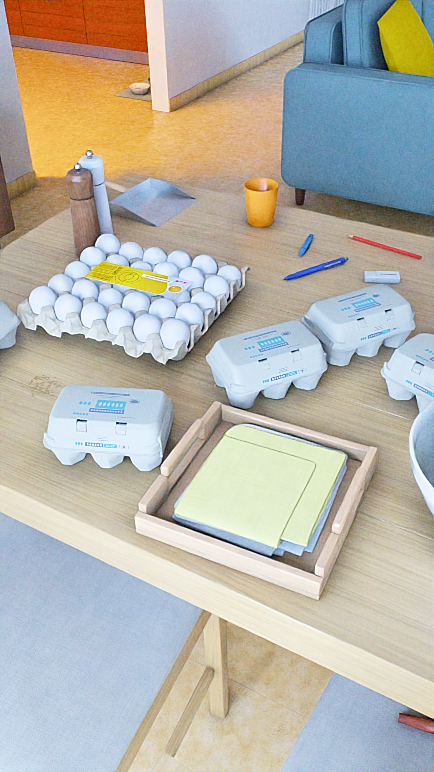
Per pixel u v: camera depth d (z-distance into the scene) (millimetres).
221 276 1221
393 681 752
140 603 1129
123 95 4656
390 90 2806
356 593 797
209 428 977
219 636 1268
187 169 3687
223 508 858
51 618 1111
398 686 752
